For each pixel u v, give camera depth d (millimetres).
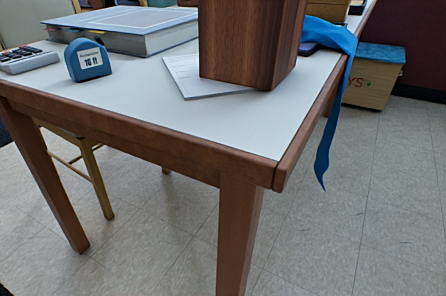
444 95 1946
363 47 1892
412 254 1014
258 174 287
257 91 418
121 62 562
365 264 992
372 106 1884
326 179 1371
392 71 1707
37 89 465
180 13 724
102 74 494
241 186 367
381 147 1572
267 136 315
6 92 512
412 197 1247
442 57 1837
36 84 483
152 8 826
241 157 287
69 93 442
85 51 455
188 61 532
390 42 1954
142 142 366
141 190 1361
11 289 968
